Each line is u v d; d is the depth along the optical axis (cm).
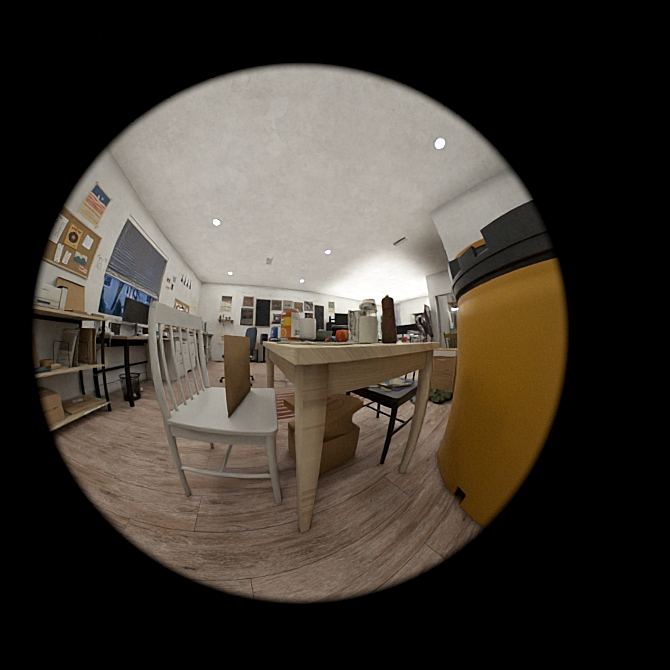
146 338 101.3
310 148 70.5
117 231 60.5
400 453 56.4
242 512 27.4
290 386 208.5
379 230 184.5
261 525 23.1
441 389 124.1
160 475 29.6
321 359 22.4
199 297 389.6
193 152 51.1
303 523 21.8
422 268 269.0
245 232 203.5
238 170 89.3
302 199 141.8
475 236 67.9
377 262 288.4
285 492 40.8
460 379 41.1
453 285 48.1
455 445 30.2
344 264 317.8
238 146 60.8
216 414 41.6
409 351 32.6
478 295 29.6
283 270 360.9
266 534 19.6
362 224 178.9
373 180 98.0
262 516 27.2
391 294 496.5
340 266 329.5
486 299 25.2
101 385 60.7
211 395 57.5
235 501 32.0
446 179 56.3
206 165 71.6
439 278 262.6
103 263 56.5
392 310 40.4
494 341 22.0
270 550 13.6
